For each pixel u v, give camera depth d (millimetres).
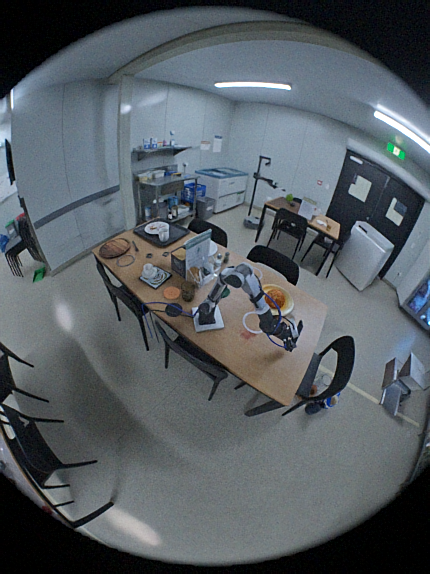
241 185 3703
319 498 531
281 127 2562
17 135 541
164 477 780
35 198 1272
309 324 1048
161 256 1359
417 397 1012
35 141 817
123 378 1338
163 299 1080
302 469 824
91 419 999
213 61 834
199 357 1135
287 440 1055
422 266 1734
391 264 2543
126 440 955
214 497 679
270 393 744
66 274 2090
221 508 593
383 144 1440
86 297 1877
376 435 877
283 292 1184
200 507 594
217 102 2388
